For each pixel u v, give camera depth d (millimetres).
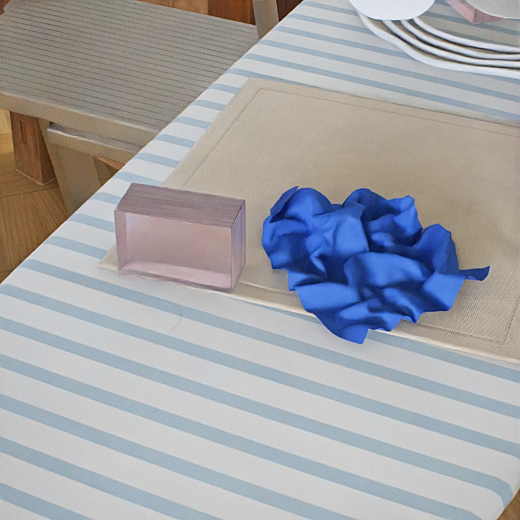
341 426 718
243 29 1395
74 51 1355
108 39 1378
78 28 1401
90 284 824
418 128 983
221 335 783
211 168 934
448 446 705
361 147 959
